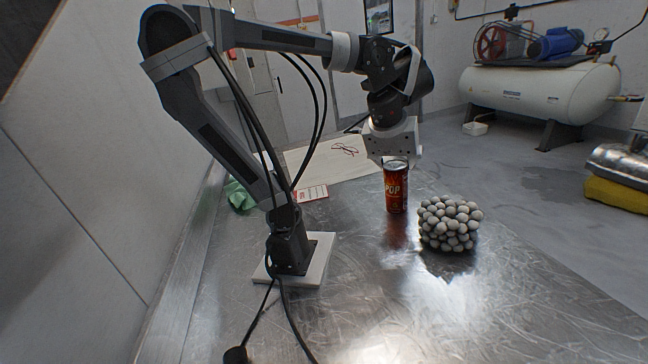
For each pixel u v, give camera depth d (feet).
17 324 0.714
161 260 1.485
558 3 8.001
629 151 5.003
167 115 2.156
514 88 8.079
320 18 9.200
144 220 1.430
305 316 1.352
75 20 1.319
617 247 4.540
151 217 1.506
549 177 6.660
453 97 11.922
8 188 0.787
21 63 0.799
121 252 1.186
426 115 11.990
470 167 7.791
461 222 1.454
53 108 1.033
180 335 1.323
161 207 1.649
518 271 1.361
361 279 1.495
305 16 9.073
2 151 0.799
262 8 8.671
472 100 10.026
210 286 1.656
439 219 1.574
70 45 1.232
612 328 1.059
